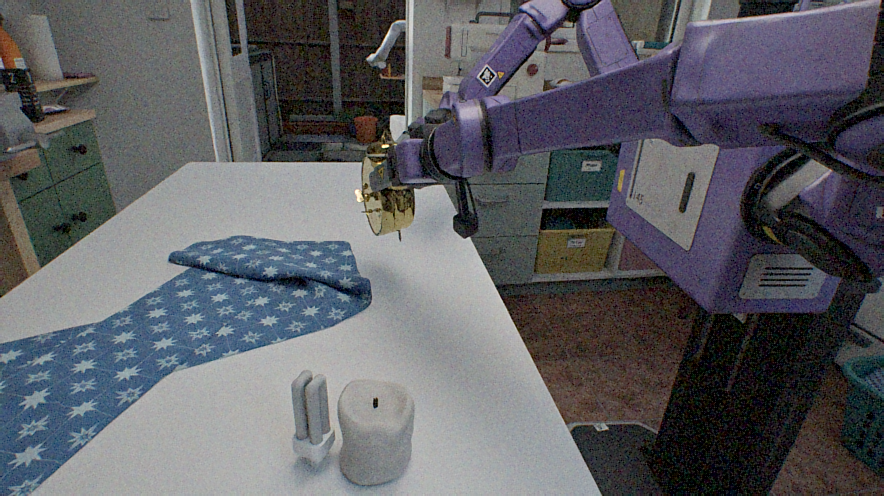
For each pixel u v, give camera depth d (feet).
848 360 4.687
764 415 2.465
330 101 19.155
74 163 4.803
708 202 1.924
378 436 1.320
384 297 2.427
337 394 1.761
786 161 1.628
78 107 6.658
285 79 18.625
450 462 1.499
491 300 2.443
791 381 2.349
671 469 3.212
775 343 2.332
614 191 2.778
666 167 2.224
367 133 16.980
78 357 1.874
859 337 5.458
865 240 1.239
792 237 1.533
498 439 1.594
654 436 3.702
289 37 18.028
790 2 1.852
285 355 1.961
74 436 1.517
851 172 0.782
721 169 1.847
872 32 0.717
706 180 1.931
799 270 1.853
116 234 3.019
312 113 19.328
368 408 1.414
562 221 7.478
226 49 7.453
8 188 3.210
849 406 4.613
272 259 2.600
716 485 2.759
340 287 2.396
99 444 1.509
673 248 2.169
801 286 1.886
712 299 1.904
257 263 2.522
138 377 1.779
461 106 1.490
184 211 3.443
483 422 1.662
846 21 0.743
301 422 1.384
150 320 2.129
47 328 2.067
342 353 1.988
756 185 1.681
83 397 1.671
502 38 2.951
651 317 6.861
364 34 18.396
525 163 6.154
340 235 3.150
